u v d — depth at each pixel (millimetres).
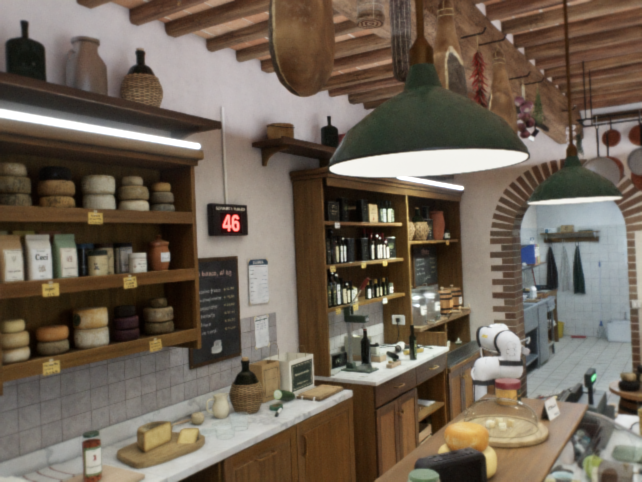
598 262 10638
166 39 3402
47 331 2538
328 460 3575
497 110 3064
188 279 3128
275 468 3131
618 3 3252
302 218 4358
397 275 5486
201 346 3512
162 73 3366
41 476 2547
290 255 4358
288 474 3227
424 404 5126
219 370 3656
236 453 2883
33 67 2514
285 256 4304
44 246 2495
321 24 1493
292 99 4460
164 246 3099
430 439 1635
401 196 5453
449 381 5261
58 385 2737
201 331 3516
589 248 10714
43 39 2750
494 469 1350
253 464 2980
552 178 2265
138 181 2967
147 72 3011
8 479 2253
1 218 2297
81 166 2881
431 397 5285
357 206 4953
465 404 5603
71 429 2784
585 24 3602
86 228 2891
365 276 5308
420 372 4735
